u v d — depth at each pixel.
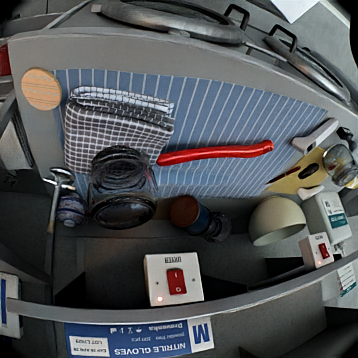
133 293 0.624
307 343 0.585
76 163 0.342
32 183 0.639
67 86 0.294
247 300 0.316
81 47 0.245
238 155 0.447
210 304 0.300
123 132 0.310
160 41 0.263
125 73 0.299
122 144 0.333
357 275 0.892
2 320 0.290
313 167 0.589
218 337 0.595
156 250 0.731
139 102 0.317
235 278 0.742
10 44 0.195
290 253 0.867
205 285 0.534
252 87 0.350
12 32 0.622
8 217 0.614
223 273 0.743
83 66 0.273
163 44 0.268
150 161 0.381
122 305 0.591
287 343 0.610
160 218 0.778
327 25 0.885
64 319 0.227
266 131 0.454
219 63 0.305
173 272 0.316
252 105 0.386
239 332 0.619
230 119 0.414
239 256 0.799
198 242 0.791
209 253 0.776
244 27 0.486
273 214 0.657
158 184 0.553
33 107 0.309
